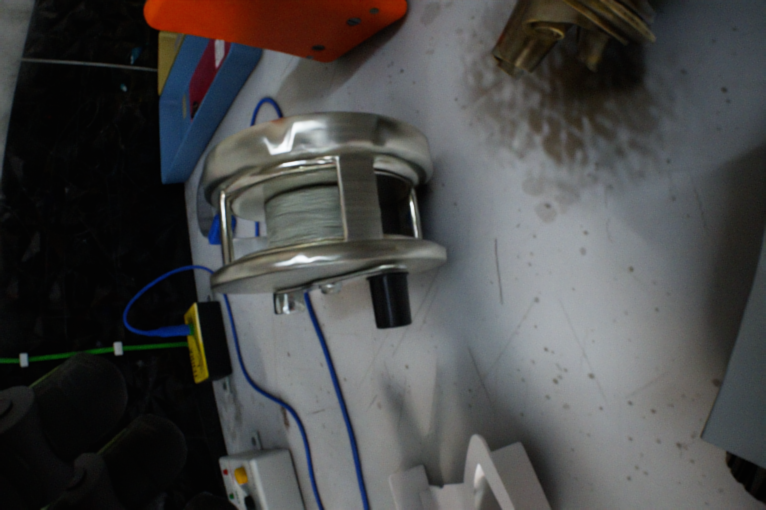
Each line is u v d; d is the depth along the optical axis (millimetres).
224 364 393
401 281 152
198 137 416
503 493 138
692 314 117
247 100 361
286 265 135
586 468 144
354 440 251
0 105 392
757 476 70
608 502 136
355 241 140
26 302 355
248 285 164
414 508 198
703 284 115
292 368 307
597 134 140
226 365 394
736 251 106
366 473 245
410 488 202
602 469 139
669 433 121
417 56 206
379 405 235
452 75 190
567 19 101
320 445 283
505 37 126
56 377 59
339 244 138
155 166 496
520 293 168
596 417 142
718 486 106
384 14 201
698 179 115
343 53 242
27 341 344
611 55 134
